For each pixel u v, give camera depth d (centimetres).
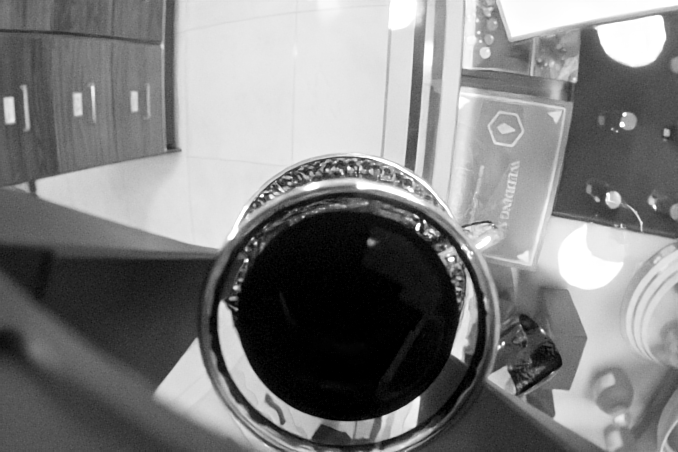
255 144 135.7
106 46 103.6
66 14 85.4
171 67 141.9
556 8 17.6
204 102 140.8
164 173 164.1
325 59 113.6
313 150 125.7
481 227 9.5
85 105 102.4
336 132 120.0
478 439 5.7
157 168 165.6
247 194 144.5
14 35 72.8
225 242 6.5
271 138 131.8
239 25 123.2
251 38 122.8
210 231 160.6
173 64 142.5
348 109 115.7
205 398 93.9
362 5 102.6
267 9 116.5
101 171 191.3
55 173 97.0
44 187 242.8
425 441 6.4
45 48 82.7
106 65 106.0
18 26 72.0
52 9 80.3
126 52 112.2
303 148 127.2
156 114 133.6
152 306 5.1
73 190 216.2
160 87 132.1
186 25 133.7
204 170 151.4
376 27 103.2
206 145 146.9
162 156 161.5
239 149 139.7
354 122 116.2
